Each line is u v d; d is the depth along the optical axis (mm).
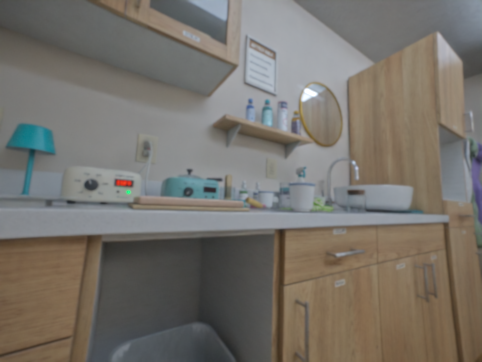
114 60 816
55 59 755
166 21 677
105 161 811
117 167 831
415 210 1209
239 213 446
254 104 1229
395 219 829
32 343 284
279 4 1411
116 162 830
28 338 282
